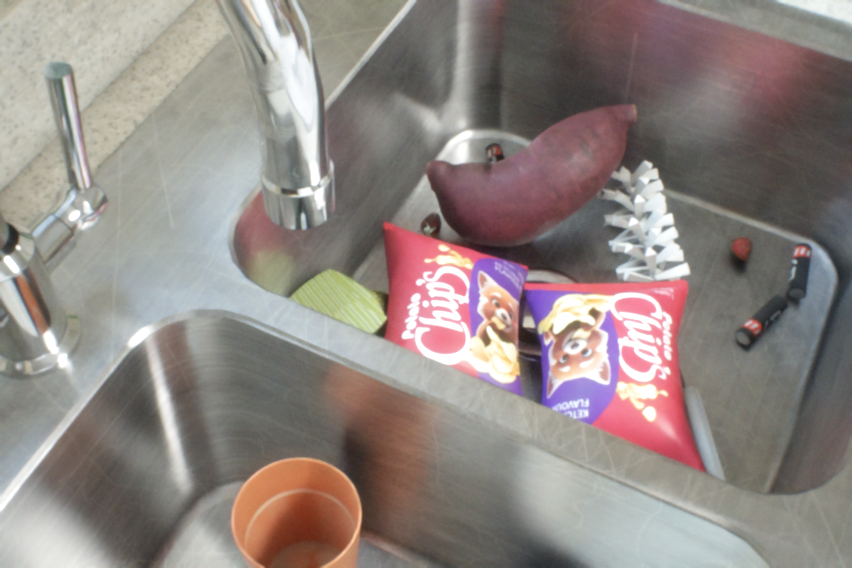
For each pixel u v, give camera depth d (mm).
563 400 701
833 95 780
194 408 666
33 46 646
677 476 548
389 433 618
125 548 661
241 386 657
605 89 869
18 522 553
